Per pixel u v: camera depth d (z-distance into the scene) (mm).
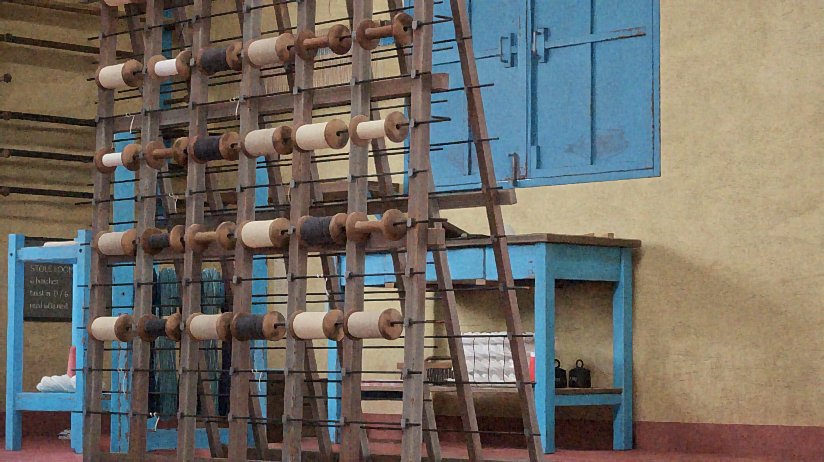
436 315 7881
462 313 7781
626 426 7062
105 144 4606
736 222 6876
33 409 6823
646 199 7160
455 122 7880
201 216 4356
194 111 4368
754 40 6857
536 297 6820
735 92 6904
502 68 7714
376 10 8205
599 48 7372
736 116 6897
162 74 4443
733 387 6854
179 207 8597
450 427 7799
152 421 6851
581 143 7413
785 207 6736
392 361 8045
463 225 7799
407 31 3914
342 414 3955
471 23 7843
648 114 7169
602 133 7343
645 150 7197
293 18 8571
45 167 8287
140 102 8641
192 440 4313
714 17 6983
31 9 8271
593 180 7337
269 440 7595
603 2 7369
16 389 6904
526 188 7573
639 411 7139
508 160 7670
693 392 6973
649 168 7157
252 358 4998
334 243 4054
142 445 4431
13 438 6886
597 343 7291
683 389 7005
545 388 6775
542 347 6791
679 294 7036
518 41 7634
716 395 6903
